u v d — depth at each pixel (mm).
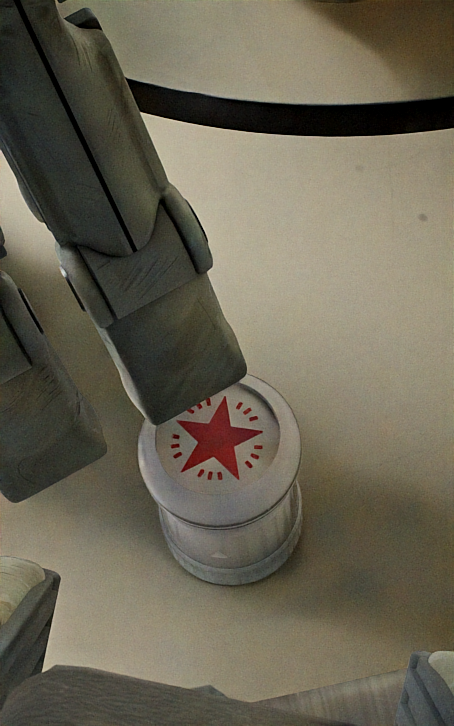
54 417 242
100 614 369
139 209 211
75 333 410
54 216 211
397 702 347
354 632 361
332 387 395
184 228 216
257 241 420
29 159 203
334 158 432
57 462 255
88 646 365
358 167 430
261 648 361
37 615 159
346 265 413
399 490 378
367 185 426
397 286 409
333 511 377
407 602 364
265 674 358
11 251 426
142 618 368
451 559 368
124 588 372
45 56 186
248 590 369
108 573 374
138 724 53
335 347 401
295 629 363
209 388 259
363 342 401
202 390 258
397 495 378
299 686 356
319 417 391
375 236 417
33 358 219
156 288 219
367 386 394
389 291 408
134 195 209
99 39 195
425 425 387
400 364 396
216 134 440
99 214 208
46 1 181
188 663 361
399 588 365
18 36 183
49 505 385
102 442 258
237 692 356
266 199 427
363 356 399
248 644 362
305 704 349
